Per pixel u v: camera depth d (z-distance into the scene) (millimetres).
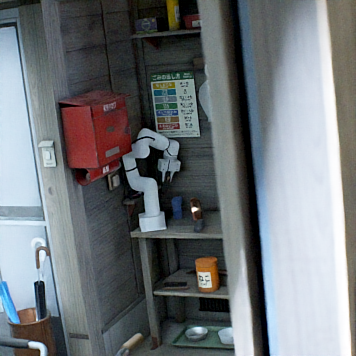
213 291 4296
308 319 1103
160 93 4545
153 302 4413
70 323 4045
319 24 997
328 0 1002
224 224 1099
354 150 1127
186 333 4525
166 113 4560
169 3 4248
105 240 4218
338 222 1051
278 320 1122
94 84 4136
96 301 4092
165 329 4705
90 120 3753
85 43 4046
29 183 3954
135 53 4550
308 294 1093
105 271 4212
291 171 1061
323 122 1026
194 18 4170
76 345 4065
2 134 3950
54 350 3966
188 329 4652
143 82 4573
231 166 1074
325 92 1016
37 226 3999
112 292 4280
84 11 4039
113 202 4307
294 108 1038
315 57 1010
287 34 1017
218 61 1045
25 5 3698
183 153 4593
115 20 4352
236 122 1075
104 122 3849
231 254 1106
